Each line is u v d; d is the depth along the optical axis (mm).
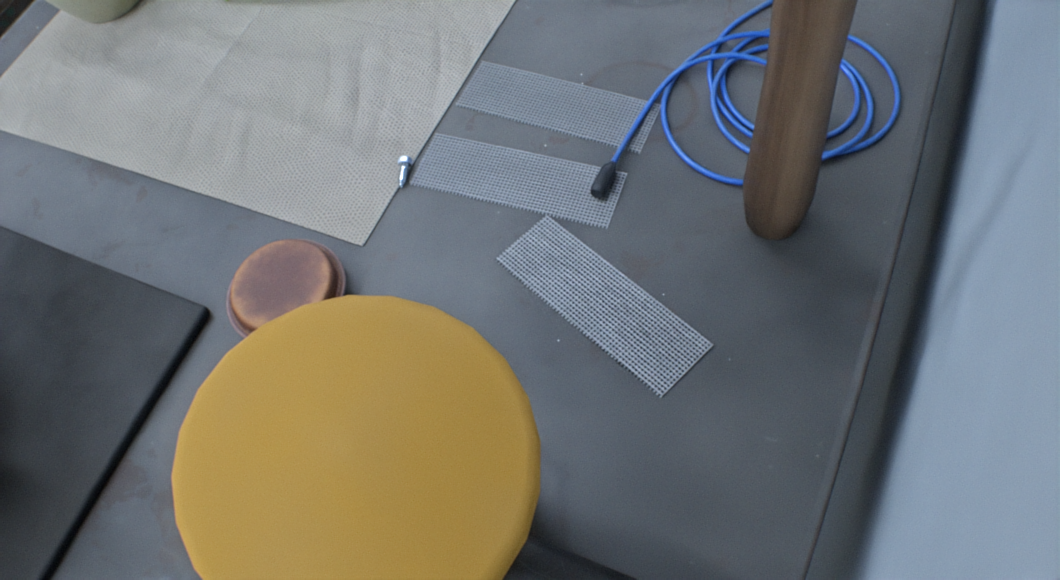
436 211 515
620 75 555
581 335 467
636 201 506
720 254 484
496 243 501
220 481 313
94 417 460
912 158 504
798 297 467
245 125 563
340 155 542
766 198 448
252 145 554
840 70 542
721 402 442
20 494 441
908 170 501
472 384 332
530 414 331
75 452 450
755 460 425
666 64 557
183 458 318
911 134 513
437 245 504
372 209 519
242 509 308
